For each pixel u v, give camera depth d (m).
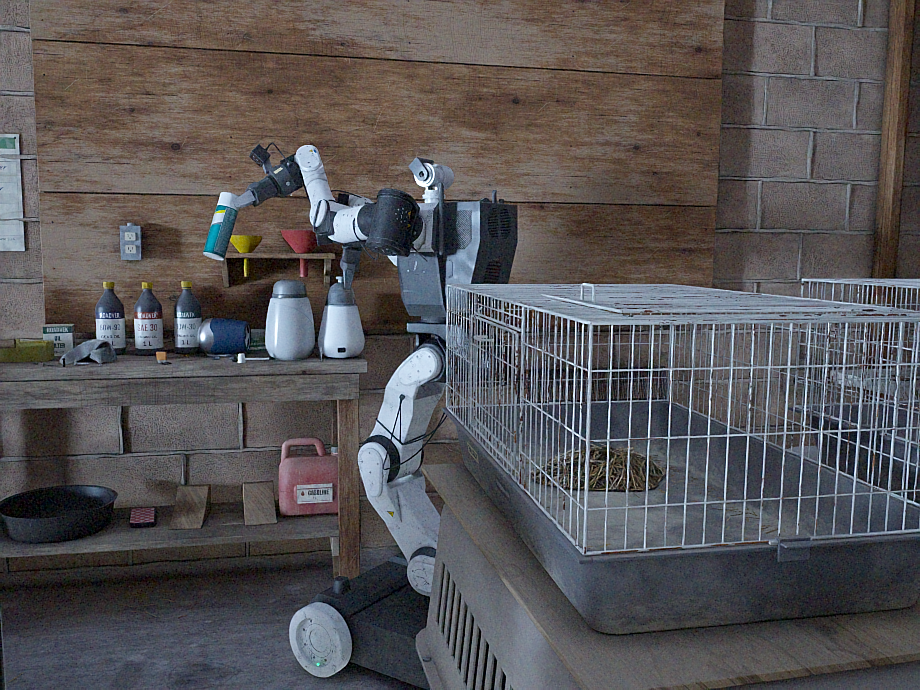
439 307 2.179
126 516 2.719
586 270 3.110
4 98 2.665
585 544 1.000
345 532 2.619
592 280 3.120
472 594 1.463
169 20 2.692
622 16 3.020
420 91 2.895
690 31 3.083
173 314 2.808
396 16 2.846
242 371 2.475
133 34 2.674
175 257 2.786
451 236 2.133
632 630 1.063
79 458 2.843
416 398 2.300
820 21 3.253
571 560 1.095
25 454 2.811
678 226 3.169
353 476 2.602
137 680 2.266
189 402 2.445
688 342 3.298
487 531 1.449
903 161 3.358
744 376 3.373
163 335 2.861
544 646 1.125
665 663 0.994
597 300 1.258
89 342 2.472
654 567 1.037
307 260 2.780
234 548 3.005
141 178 2.733
